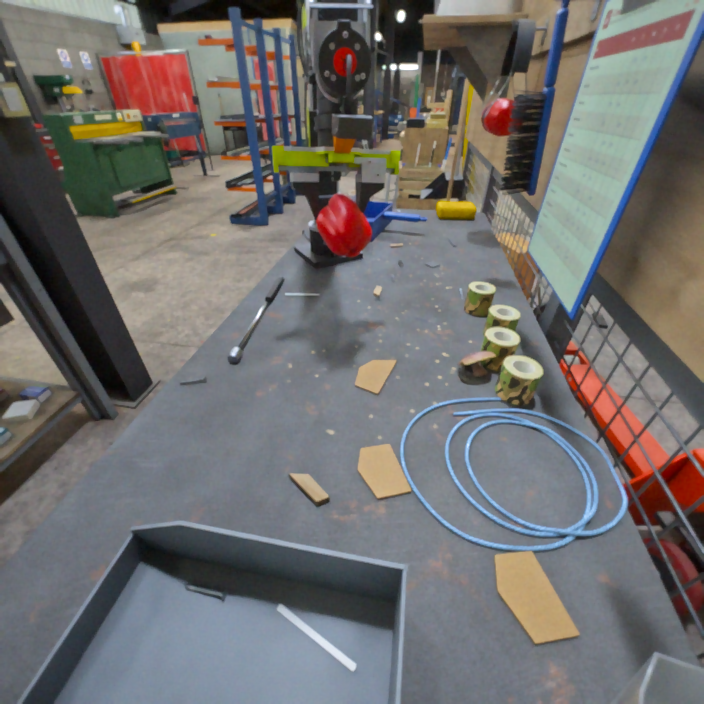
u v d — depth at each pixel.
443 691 0.244
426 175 3.373
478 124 1.655
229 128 8.155
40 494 1.314
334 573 0.270
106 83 6.545
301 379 0.517
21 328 2.265
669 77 0.272
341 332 0.620
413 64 14.762
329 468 0.393
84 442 1.516
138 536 0.301
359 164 0.498
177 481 0.378
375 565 0.247
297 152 0.472
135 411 1.667
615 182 0.334
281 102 4.188
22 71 5.112
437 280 0.796
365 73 0.385
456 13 1.043
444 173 2.289
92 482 0.377
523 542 0.327
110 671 0.248
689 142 0.330
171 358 2.007
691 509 0.331
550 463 0.399
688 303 0.312
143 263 3.154
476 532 0.335
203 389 0.499
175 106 6.606
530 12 0.939
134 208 4.727
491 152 1.277
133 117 4.665
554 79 0.565
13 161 1.070
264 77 3.629
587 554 0.318
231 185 3.815
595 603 0.287
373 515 0.349
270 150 4.051
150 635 0.266
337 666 0.252
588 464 0.397
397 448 0.416
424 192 2.289
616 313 0.461
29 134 1.105
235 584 0.295
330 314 0.671
